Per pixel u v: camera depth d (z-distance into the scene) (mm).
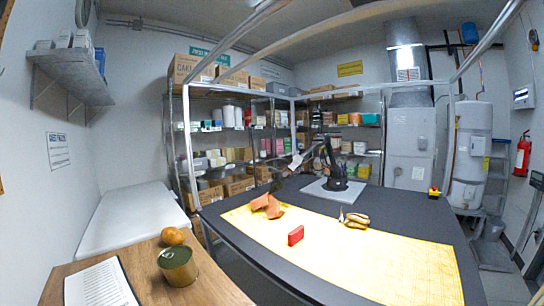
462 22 957
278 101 2388
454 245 406
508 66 753
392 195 981
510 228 724
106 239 466
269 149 2246
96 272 265
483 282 566
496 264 585
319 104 2875
